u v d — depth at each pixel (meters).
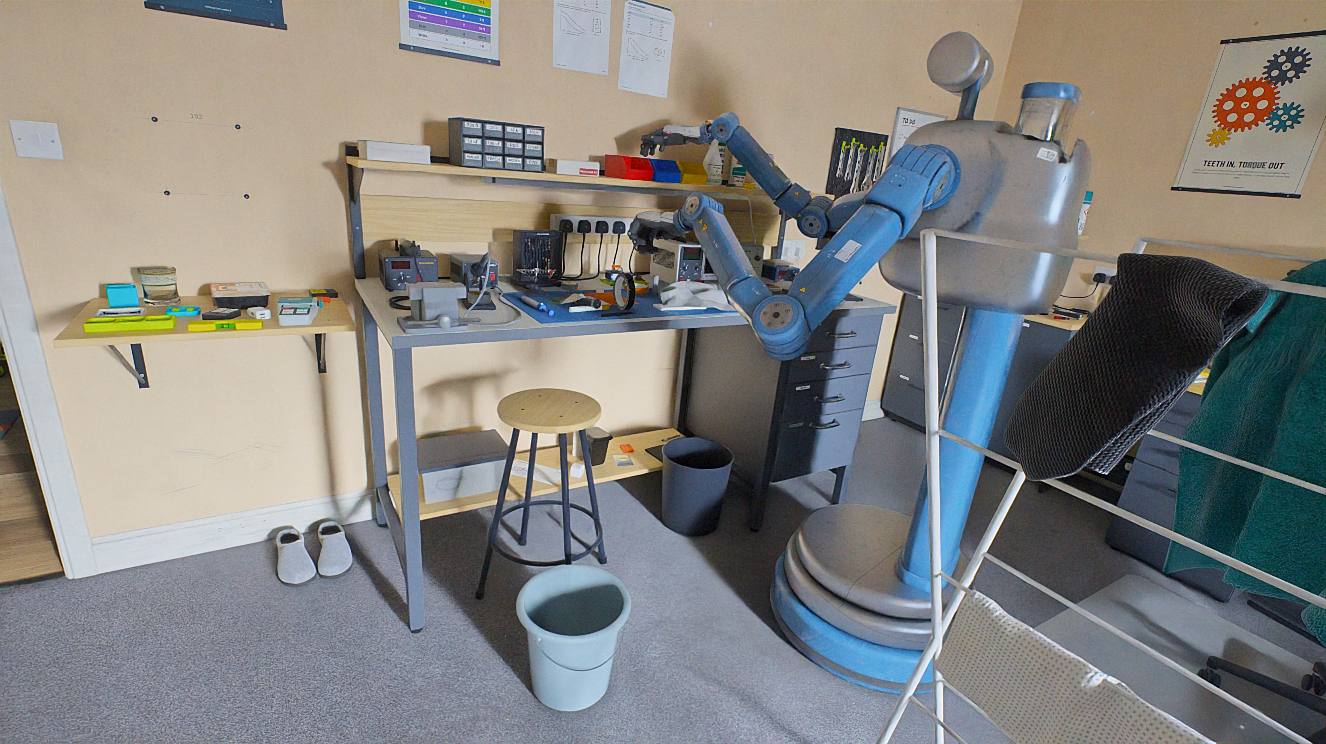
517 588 1.983
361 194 1.900
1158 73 2.757
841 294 1.336
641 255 2.521
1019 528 2.621
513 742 1.466
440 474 2.253
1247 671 1.762
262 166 1.777
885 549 1.877
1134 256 0.473
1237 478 0.809
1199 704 1.770
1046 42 3.132
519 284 2.048
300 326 1.598
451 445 2.161
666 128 2.110
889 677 1.676
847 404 2.431
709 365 2.612
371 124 1.883
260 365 1.938
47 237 1.592
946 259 1.448
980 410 1.528
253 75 1.701
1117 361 0.479
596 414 1.807
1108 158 2.952
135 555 1.916
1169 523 2.322
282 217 1.842
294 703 1.514
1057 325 2.755
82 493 1.807
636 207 2.439
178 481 1.924
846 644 1.699
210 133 1.693
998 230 1.368
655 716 1.570
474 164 1.883
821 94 2.730
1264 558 0.765
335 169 1.872
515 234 2.007
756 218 2.716
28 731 1.387
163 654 1.618
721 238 1.462
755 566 2.205
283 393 1.998
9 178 1.523
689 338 2.675
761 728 1.564
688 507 2.298
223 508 2.016
